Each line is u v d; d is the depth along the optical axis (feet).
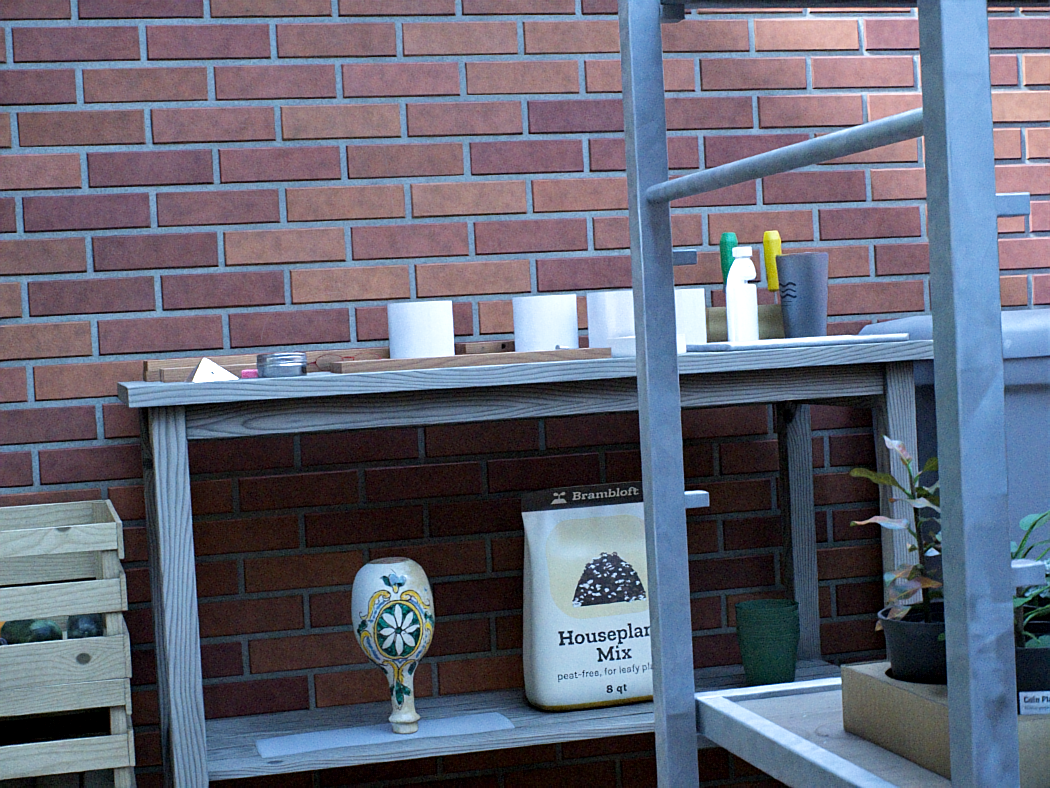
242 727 9.150
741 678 9.701
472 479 10.042
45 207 9.421
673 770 4.788
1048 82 10.874
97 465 9.525
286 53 9.715
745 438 10.459
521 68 10.048
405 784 10.009
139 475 9.583
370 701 9.937
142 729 9.637
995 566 3.107
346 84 9.801
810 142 3.681
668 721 4.780
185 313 9.631
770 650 9.150
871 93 10.596
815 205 10.527
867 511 10.656
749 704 4.791
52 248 9.436
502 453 10.095
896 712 4.133
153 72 9.543
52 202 9.430
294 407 8.130
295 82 9.734
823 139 3.614
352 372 8.257
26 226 9.398
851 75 10.550
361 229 9.848
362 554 9.907
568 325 9.093
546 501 9.160
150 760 9.641
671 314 4.749
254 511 9.755
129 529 9.576
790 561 10.168
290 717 9.314
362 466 9.897
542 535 9.120
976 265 3.081
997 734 3.117
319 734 8.860
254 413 8.086
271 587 9.778
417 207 9.917
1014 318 8.920
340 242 9.817
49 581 9.481
